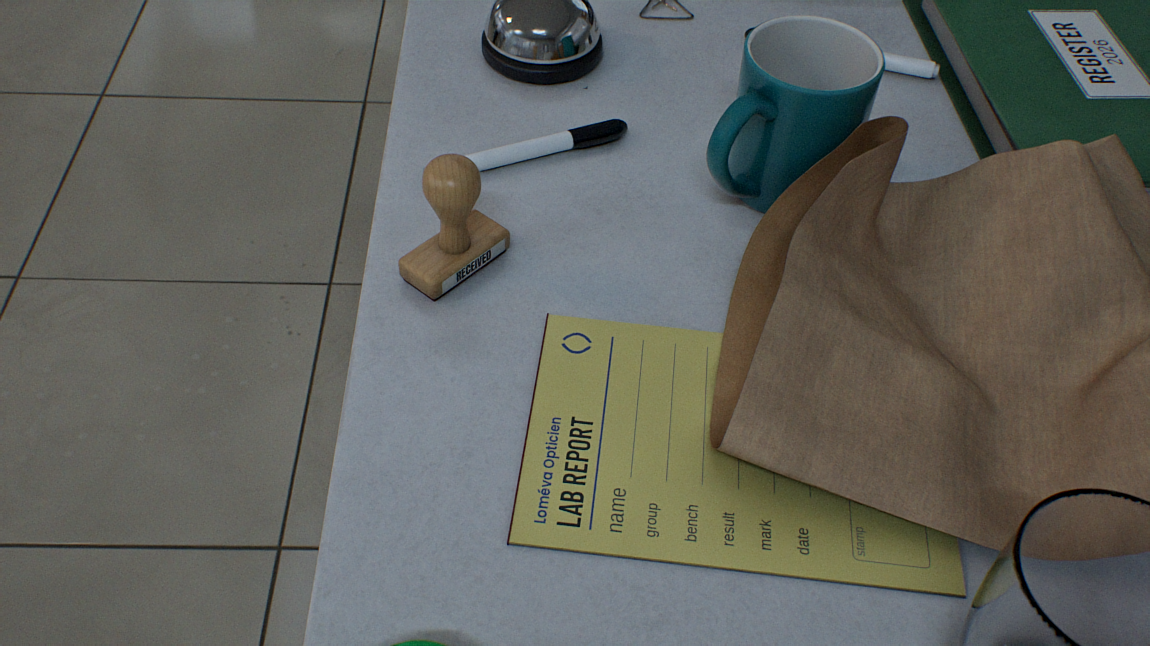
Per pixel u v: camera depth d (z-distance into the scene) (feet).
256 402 5.030
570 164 2.353
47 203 5.868
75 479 4.711
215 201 5.933
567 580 1.683
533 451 1.834
